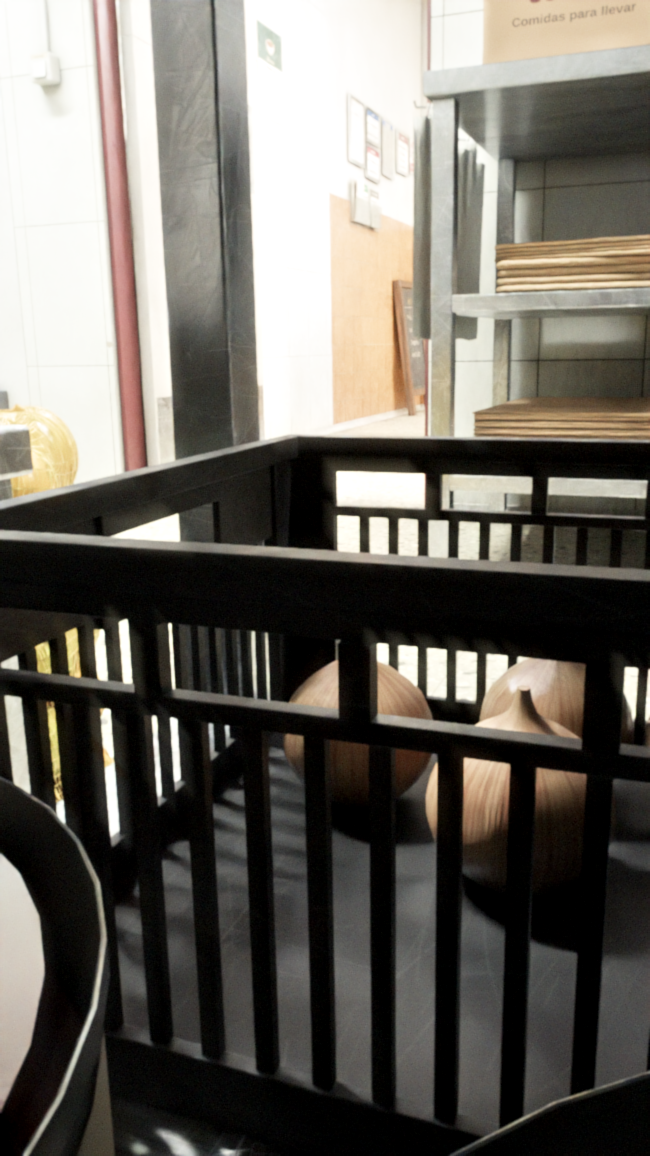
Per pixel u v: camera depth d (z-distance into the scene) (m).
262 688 0.515
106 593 0.245
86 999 0.129
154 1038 0.275
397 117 5.760
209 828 0.252
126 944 0.347
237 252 0.529
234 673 0.479
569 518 0.486
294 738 0.432
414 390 6.020
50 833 0.141
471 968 0.330
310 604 0.222
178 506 0.411
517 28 1.622
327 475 0.526
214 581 0.230
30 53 2.634
